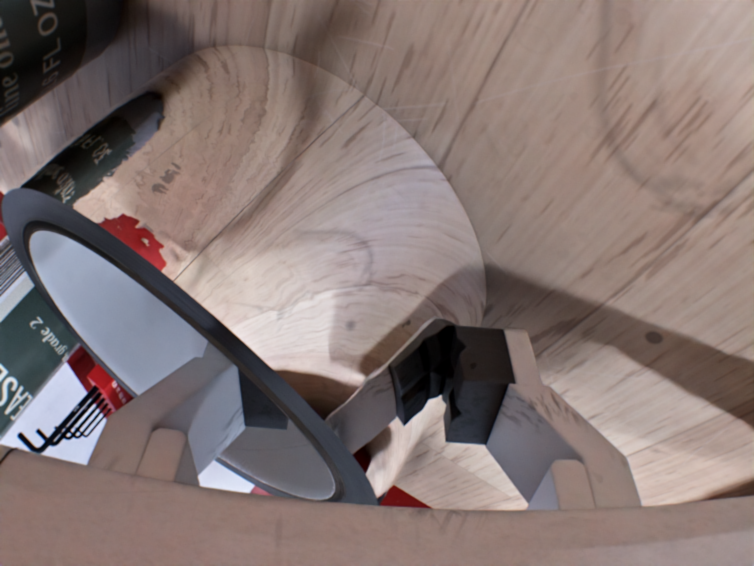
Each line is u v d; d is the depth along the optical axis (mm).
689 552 55
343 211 84
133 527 53
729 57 57
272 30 94
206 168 77
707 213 76
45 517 51
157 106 86
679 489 133
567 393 129
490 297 118
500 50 76
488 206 100
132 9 107
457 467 196
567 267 100
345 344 80
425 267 94
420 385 96
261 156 81
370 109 95
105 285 139
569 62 71
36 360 169
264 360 71
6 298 160
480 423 97
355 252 83
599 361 114
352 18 84
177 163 77
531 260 104
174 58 113
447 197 100
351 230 84
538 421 85
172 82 93
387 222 89
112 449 70
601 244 92
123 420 74
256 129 84
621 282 96
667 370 105
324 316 78
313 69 95
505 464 96
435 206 97
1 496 52
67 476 57
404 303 89
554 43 71
